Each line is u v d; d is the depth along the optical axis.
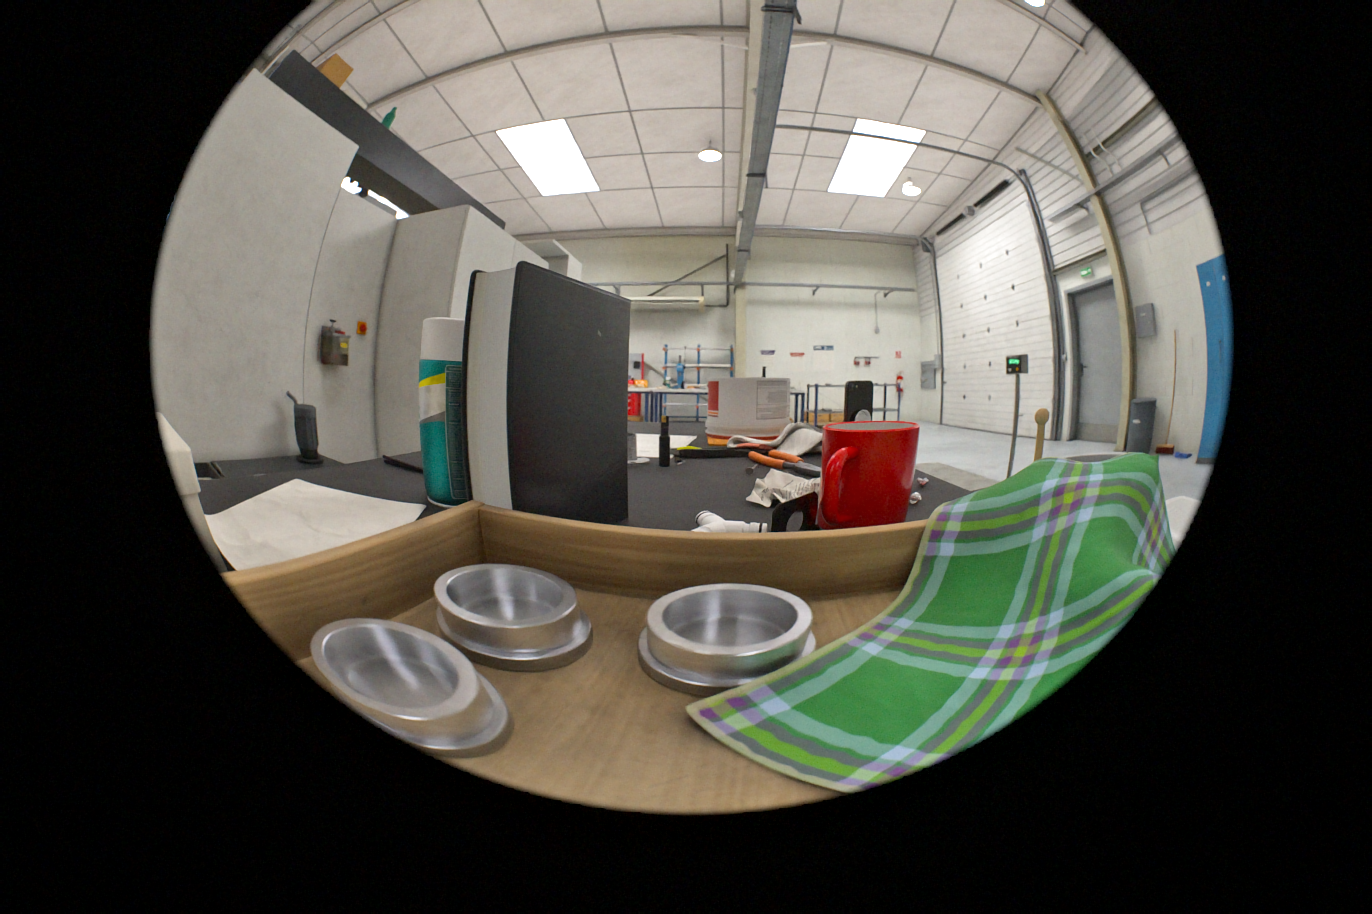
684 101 4.641
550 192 7.068
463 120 4.540
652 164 6.267
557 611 0.120
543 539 0.195
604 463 0.308
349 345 1.733
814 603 0.167
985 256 5.568
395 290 2.006
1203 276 0.815
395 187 2.131
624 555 0.189
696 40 3.436
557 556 0.193
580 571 0.190
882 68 3.510
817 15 2.810
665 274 8.997
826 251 8.865
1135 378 2.233
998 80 2.953
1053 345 3.876
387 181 2.018
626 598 0.178
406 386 1.930
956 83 3.366
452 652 0.072
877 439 0.274
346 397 1.685
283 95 0.675
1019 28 1.782
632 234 8.692
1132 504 0.073
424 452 0.304
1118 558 0.053
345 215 1.568
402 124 4.225
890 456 0.271
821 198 7.146
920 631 0.115
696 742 0.059
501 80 3.838
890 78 3.665
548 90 4.217
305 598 0.056
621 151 5.858
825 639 0.128
